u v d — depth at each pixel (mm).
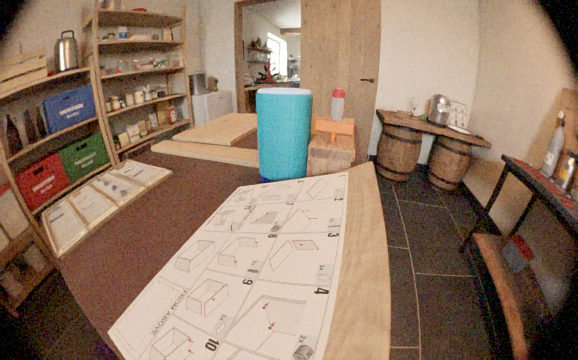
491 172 1170
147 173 484
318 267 134
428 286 827
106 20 867
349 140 370
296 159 377
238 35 2139
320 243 157
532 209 588
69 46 619
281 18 3837
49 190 707
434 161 1716
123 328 103
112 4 773
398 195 1694
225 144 681
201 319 112
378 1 1263
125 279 200
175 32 1809
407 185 1857
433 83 1608
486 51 1018
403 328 647
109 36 990
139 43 1203
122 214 326
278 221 207
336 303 101
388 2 1347
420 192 1728
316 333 87
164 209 353
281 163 384
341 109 381
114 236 269
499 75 917
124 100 1382
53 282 599
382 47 1651
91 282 175
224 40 2164
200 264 175
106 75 1052
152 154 626
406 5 1284
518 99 724
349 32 1584
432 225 1285
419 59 1550
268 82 3722
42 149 753
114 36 1042
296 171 391
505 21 561
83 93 857
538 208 526
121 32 1052
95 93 946
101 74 997
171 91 2090
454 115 1559
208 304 126
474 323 510
